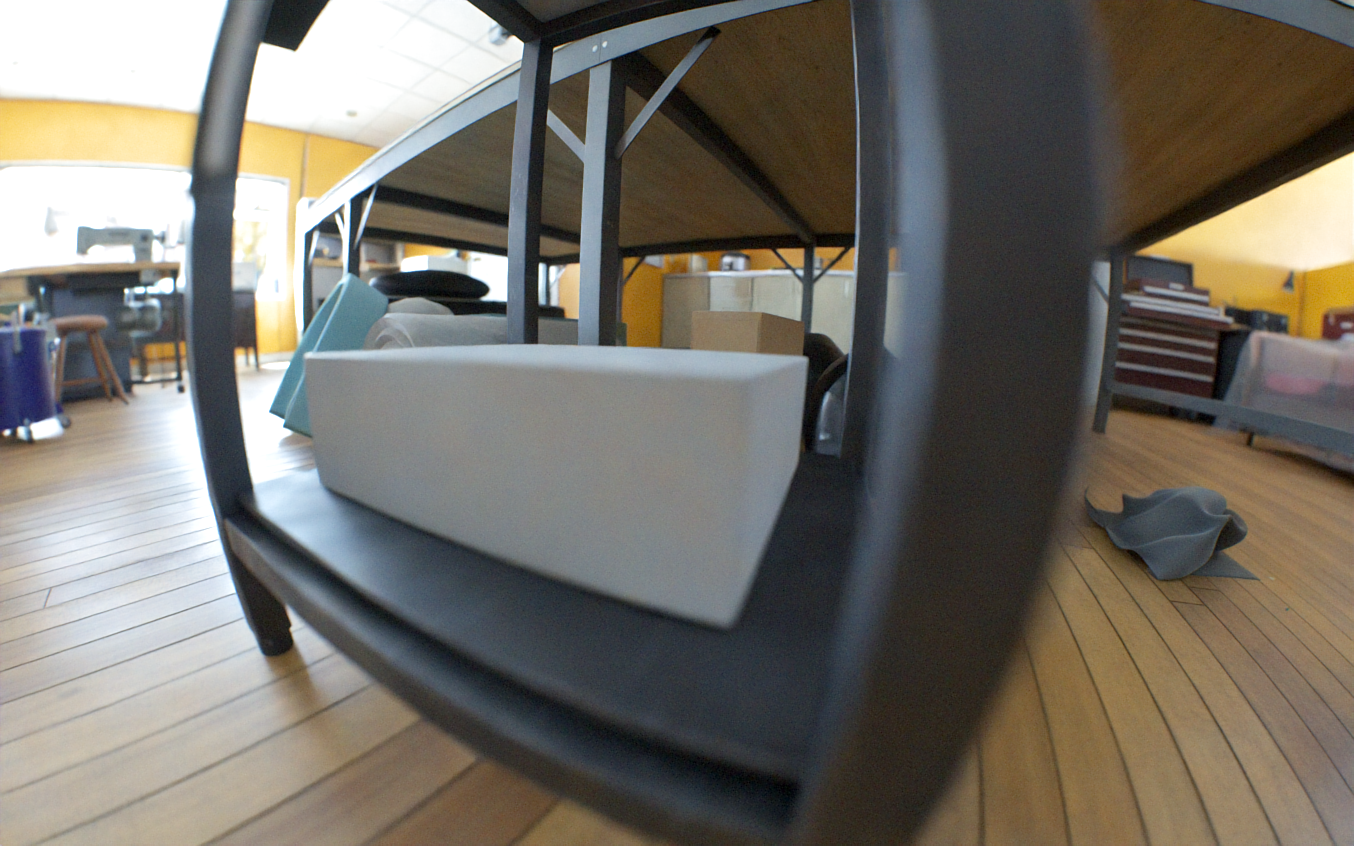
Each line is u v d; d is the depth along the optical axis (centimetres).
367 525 22.2
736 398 14.1
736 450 14.5
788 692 12.5
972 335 5.4
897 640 6.6
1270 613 24.2
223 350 22.1
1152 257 233.7
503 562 20.0
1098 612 34.1
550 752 11.3
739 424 14.3
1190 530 38.4
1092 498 68.6
